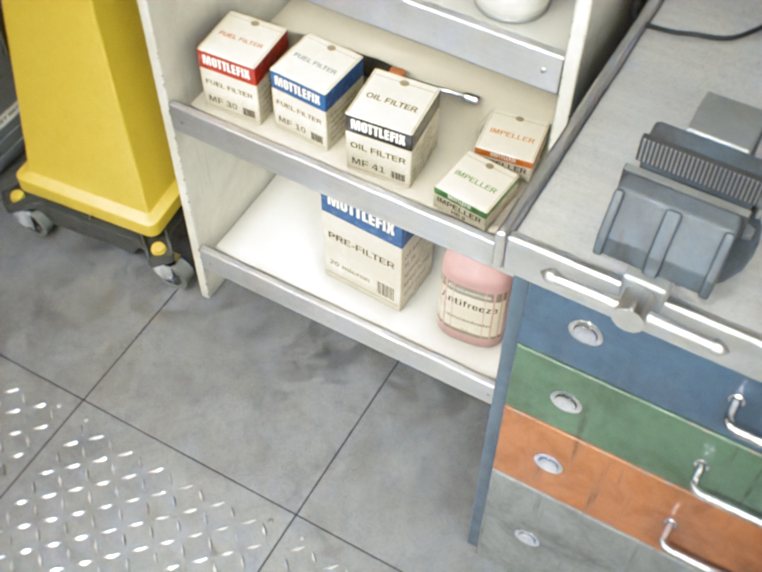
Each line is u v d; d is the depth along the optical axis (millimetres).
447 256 1738
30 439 1892
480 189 1545
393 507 1817
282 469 1859
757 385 1026
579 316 1090
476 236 1502
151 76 1883
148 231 2003
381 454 1876
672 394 1105
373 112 1539
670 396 1110
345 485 1841
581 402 1202
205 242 1957
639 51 1195
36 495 1828
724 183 918
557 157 1083
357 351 2002
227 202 1969
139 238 2046
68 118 1900
